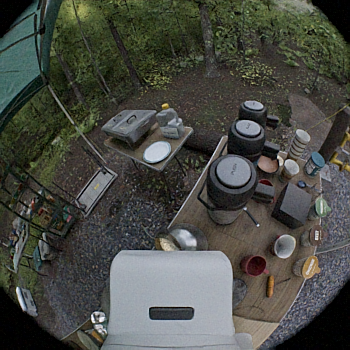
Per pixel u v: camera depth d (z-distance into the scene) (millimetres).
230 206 298
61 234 1293
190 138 1702
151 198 1535
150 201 1509
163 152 899
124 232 1302
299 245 275
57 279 814
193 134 1679
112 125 1087
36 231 1532
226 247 416
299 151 422
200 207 573
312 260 152
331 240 373
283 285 194
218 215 394
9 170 568
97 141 3140
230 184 268
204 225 510
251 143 346
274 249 275
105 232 1344
